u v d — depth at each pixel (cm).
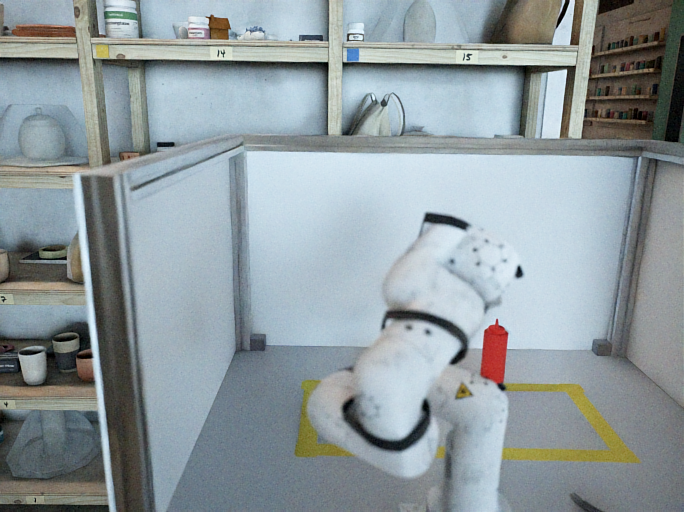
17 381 188.2
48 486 191.3
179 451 102.0
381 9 191.0
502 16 174.8
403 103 199.1
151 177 75.8
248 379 140.0
